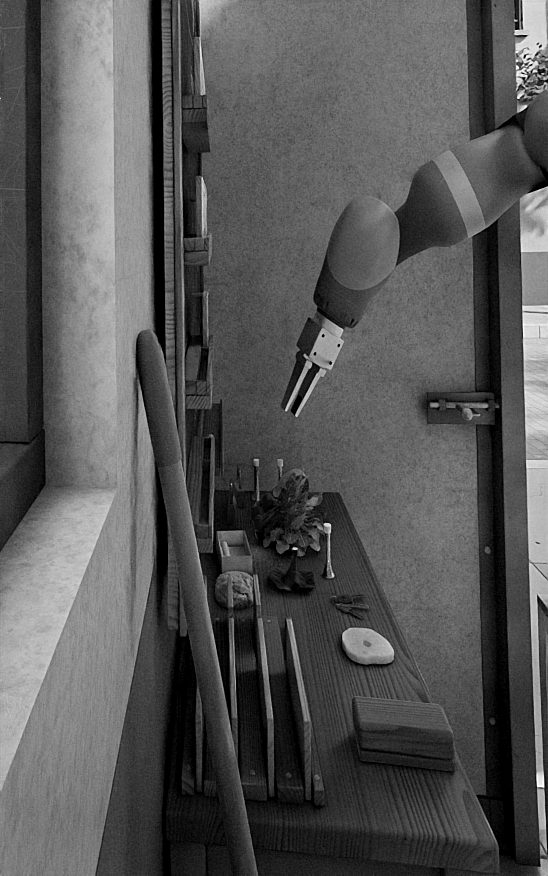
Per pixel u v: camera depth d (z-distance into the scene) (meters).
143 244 0.612
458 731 1.629
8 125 0.418
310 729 0.779
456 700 1.631
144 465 0.594
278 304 1.706
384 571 1.658
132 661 0.497
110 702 0.399
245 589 1.064
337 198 1.696
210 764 0.731
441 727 0.747
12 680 0.252
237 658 0.910
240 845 0.524
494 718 1.616
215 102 1.738
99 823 0.359
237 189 1.726
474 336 1.648
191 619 0.534
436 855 0.661
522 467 1.564
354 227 1.128
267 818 0.684
